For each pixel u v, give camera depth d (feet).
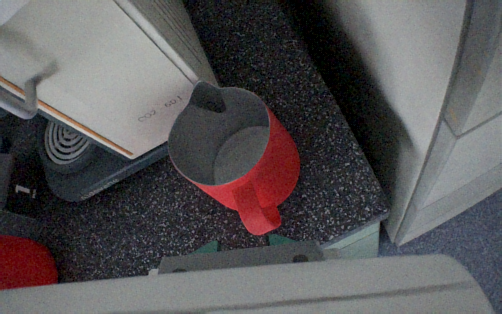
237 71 1.478
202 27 1.576
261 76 1.445
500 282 3.464
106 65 0.930
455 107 0.786
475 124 0.845
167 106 1.180
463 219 3.767
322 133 1.330
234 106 1.231
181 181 1.430
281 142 1.095
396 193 2.193
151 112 1.175
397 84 1.149
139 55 0.947
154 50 0.953
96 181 1.440
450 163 1.117
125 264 1.412
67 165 1.450
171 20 1.102
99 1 0.753
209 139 1.336
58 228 1.537
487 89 0.662
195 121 1.192
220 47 1.526
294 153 1.223
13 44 0.738
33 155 1.676
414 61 0.898
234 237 1.326
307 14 2.164
